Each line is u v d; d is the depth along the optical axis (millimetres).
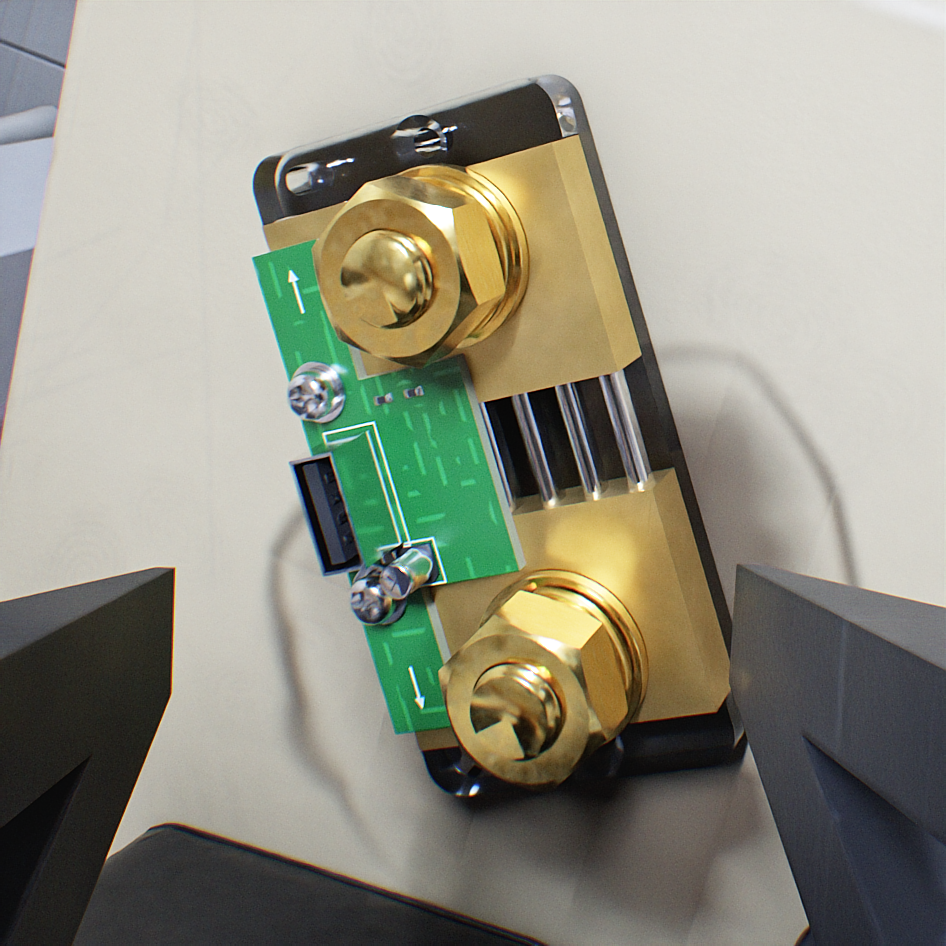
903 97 152
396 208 146
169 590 111
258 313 181
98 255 187
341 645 184
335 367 164
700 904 173
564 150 155
